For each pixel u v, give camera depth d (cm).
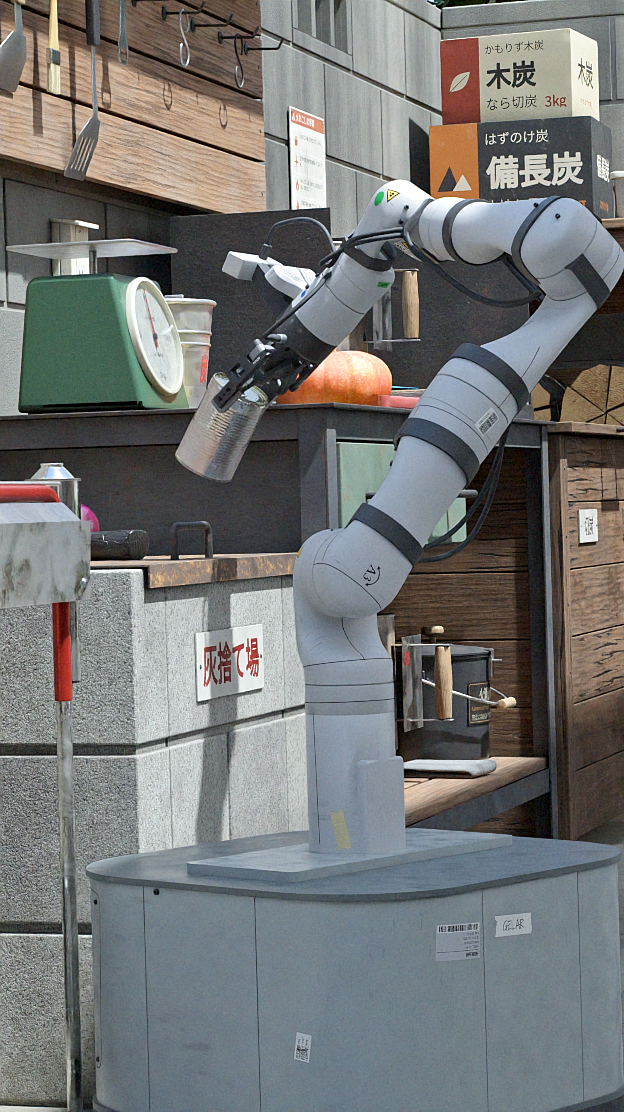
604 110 648.8
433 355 505.1
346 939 269.9
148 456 391.1
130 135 450.9
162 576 323.8
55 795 321.0
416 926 270.7
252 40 508.5
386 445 403.8
